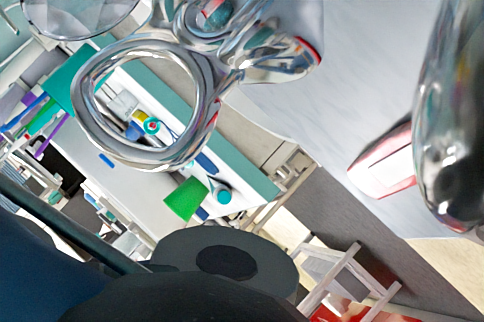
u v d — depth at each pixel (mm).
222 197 1541
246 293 87
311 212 5866
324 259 5957
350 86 432
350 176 526
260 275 150
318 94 484
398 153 411
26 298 88
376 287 5397
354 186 592
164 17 321
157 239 2017
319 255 5981
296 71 303
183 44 313
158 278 89
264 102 592
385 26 341
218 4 323
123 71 1428
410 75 362
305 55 300
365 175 497
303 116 546
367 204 605
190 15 316
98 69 324
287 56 298
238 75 302
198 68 307
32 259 93
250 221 4445
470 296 4371
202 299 83
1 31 1709
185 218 1858
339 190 4707
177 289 84
